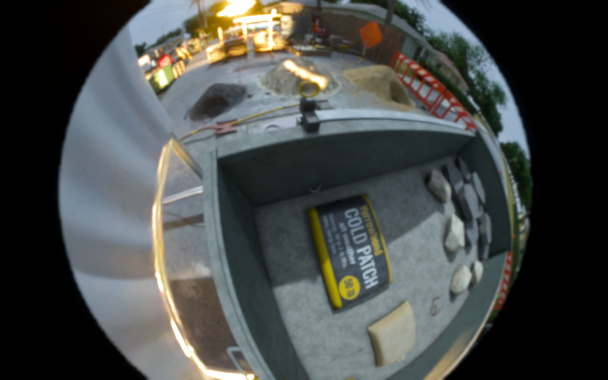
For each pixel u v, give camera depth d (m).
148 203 0.341
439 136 0.516
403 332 0.365
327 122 0.372
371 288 0.498
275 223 0.678
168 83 2.340
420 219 0.711
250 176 0.439
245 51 2.978
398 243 0.655
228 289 0.219
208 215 0.270
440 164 0.923
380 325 0.439
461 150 0.958
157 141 0.420
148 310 0.160
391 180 0.805
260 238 0.647
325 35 4.638
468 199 0.595
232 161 0.342
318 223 0.613
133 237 0.231
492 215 0.524
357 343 0.434
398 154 0.597
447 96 1.579
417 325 0.426
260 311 0.299
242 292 0.249
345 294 0.491
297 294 0.556
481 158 0.655
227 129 1.702
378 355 0.346
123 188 0.223
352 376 0.310
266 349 0.199
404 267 0.600
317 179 0.605
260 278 0.441
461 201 0.657
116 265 0.130
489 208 0.585
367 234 0.587
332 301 0.506
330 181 0.667
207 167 0.313
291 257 0.622
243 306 0.221
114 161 0.180
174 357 0.111
